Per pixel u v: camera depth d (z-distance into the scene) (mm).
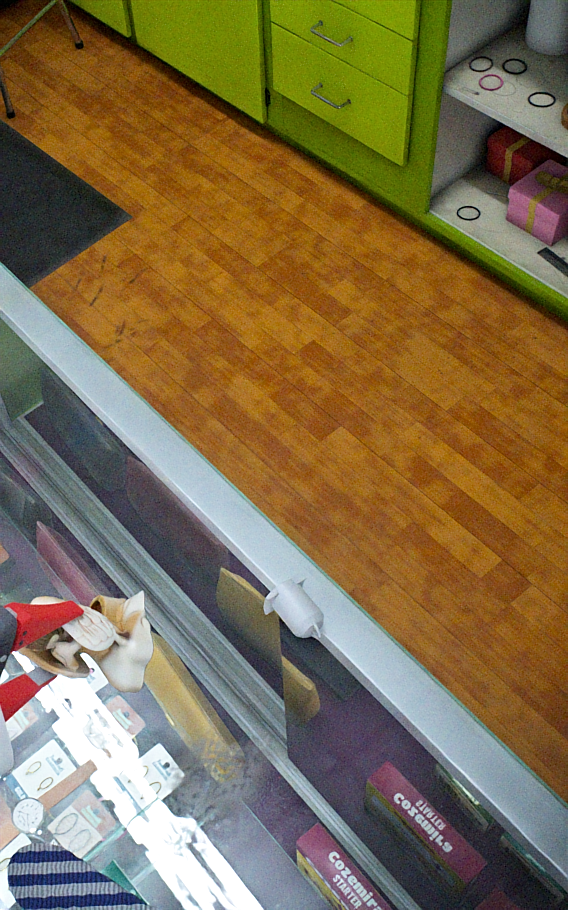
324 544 2152
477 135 2511
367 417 2325
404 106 2327
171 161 2963
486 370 2349
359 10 2272
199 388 2453
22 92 3283
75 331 2628
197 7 2788
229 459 2318
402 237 2638
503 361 2356
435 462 2227
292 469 2275
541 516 2110
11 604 761
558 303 2306
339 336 2478
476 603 2022
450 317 2458
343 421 2329
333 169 2817
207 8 2752
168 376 2490
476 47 2288
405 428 2291
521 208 2404
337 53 2416
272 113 2815
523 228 2436
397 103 2341
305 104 2632
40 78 3312
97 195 2921
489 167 2564
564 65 2220
